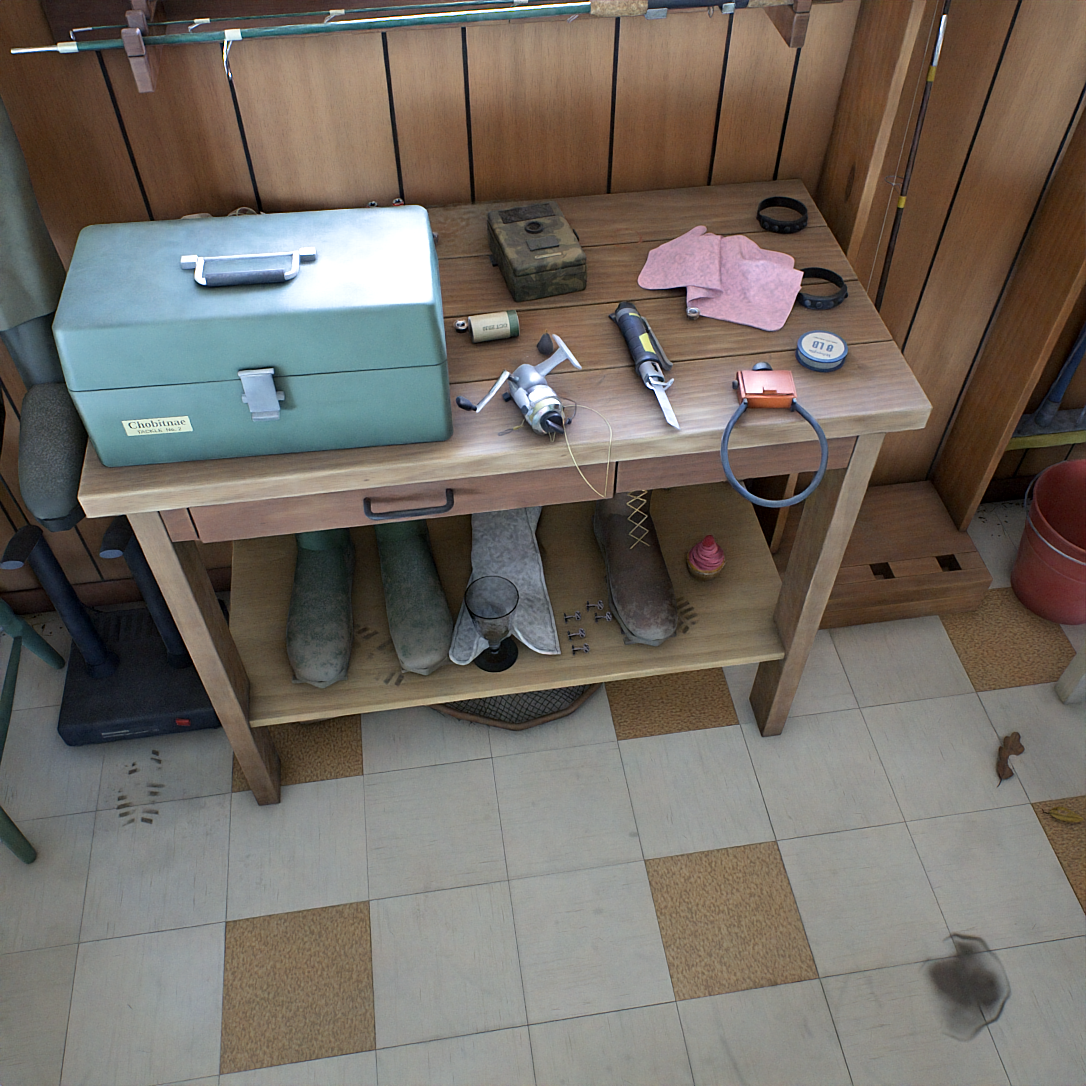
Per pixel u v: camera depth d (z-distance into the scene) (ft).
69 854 5.728
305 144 4.686
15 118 4.407
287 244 3.720
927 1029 5.158
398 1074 5.020
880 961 5.370
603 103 4.752
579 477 4.246
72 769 6.060
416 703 5.405
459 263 4.712
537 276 4.447
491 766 6.081
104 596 6.751
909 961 5.371
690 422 4.044
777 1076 5.020
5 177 3.964
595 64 4.610
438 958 5.373
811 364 4.234
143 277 3.591
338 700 5.376
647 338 4.240
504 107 4.696
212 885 5.618
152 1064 5.046
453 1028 5.155
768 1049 5.098
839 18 4.619
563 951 5.398
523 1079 5.007
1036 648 6.628
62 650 6.596
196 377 3.596
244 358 3.567
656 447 4.039
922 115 4.572
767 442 4.113
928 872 5.677
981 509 7.395
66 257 4.928
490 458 3.947
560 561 5.976
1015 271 5.876
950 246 5.672
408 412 3.829
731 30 4.587
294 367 3.614
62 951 5.390
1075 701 6.350
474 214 4.969
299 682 5.434
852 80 4.706
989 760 6.116
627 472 4.276
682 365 4.262
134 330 3.446
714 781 6.023
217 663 4.829
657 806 5.922
